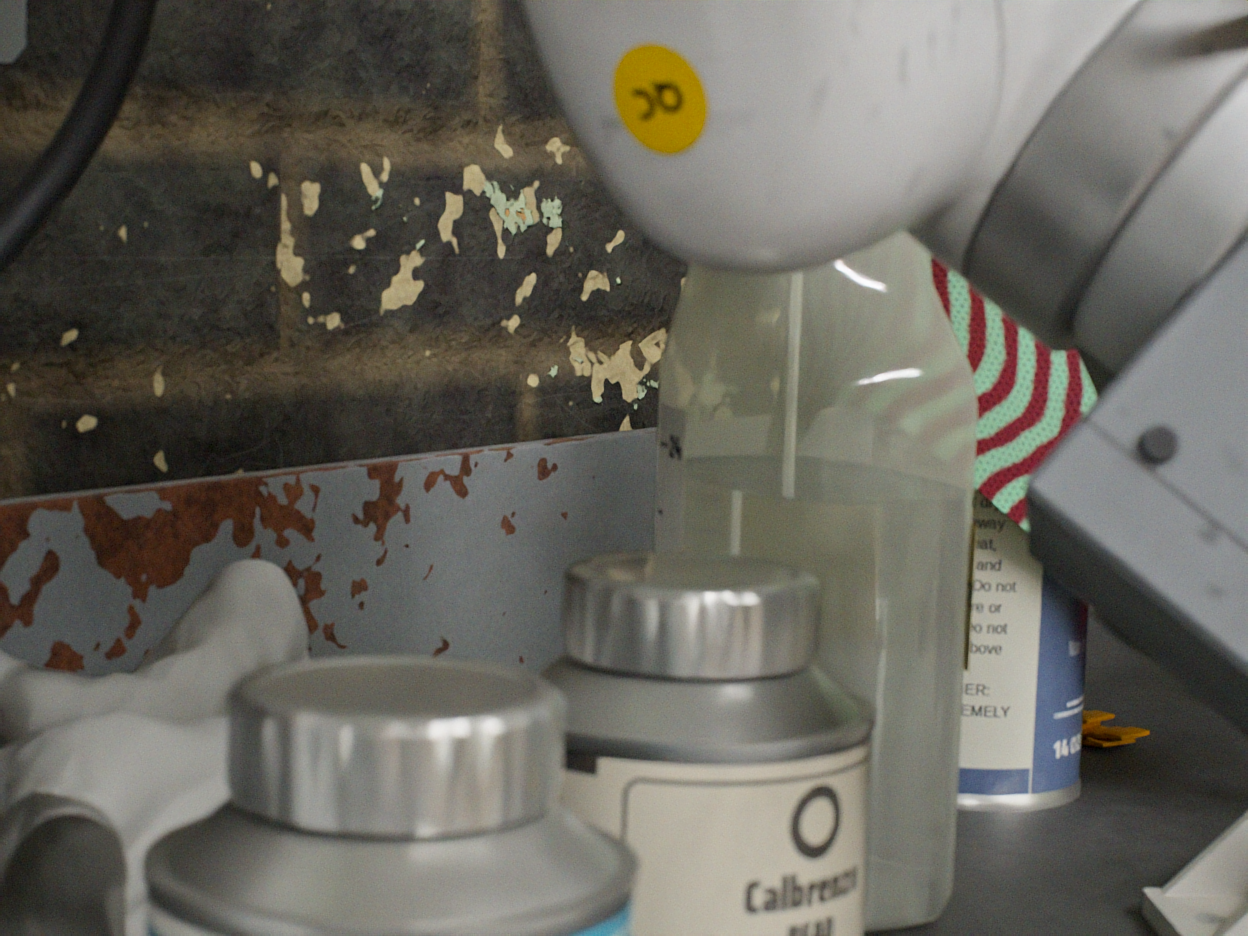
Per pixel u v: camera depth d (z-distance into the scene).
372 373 0.787
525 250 0.840
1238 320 0.419
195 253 0.717
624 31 0.407
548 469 0.822
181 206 0.710
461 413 0.819
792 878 0.465
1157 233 0.423
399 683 0.376
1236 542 0.411
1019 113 0.426
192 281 0.717
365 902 0.346
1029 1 0.424
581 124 0.425
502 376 0.837
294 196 0.750
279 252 0.746
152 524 0.683
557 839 0.366
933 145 0.413
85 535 0.664
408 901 0.347
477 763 0.355
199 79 0.714
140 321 0.703
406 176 0.788
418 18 0.785
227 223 0.725
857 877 0.481
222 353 0.733
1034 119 0.426
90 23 0.680
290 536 0.727
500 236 0.828
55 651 0.660
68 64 0.675
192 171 0.712
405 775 0.351
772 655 0.471
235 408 0.738
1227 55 0.419
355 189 0.770
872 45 0.397
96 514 0.666
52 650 0.659
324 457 0.769
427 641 0.781
